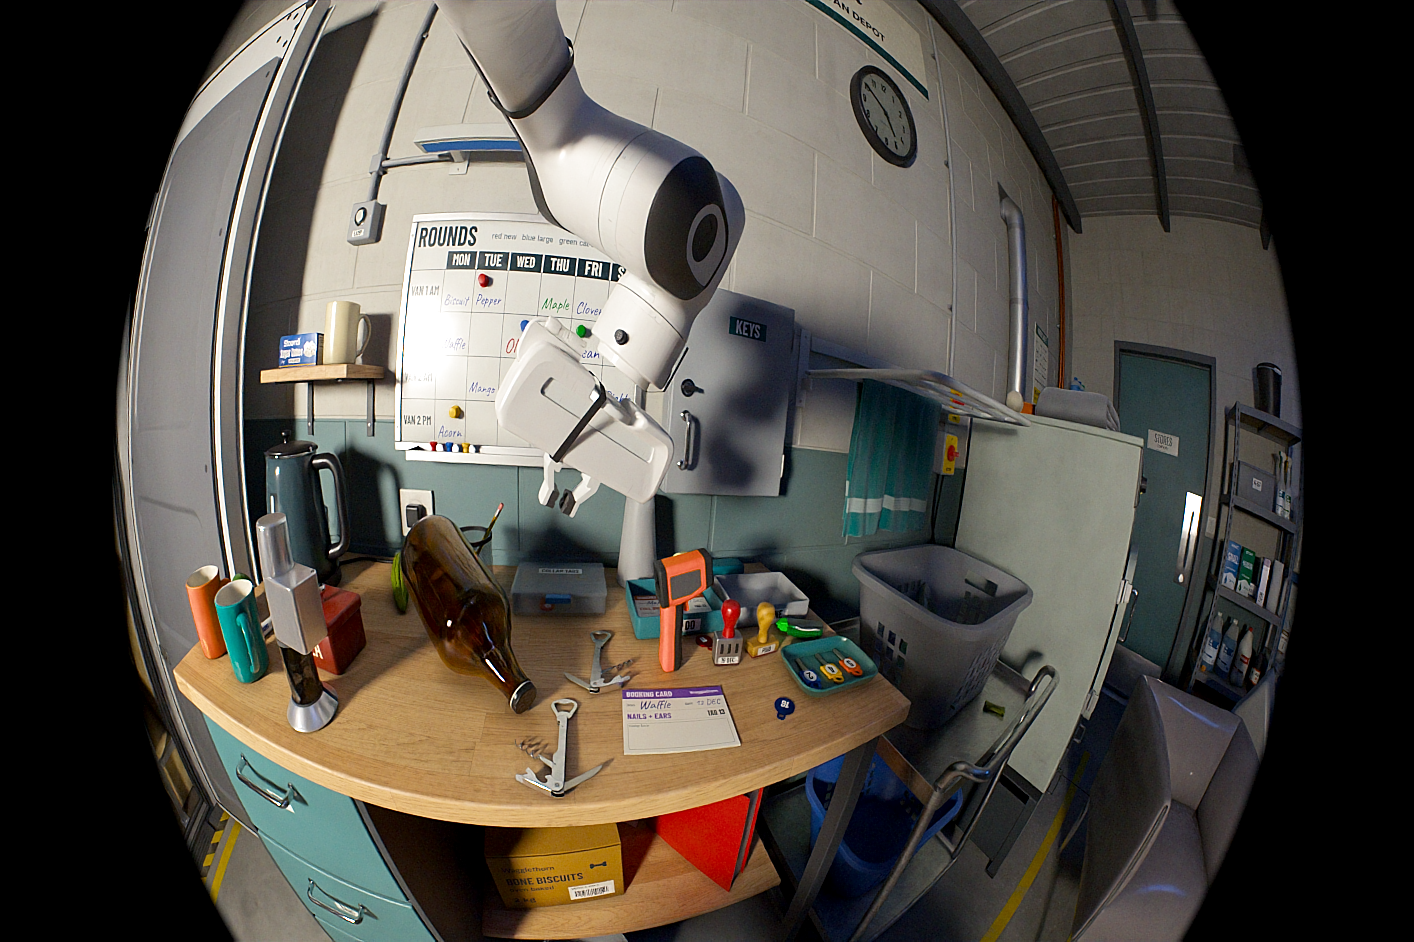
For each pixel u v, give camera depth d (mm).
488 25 87
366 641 351
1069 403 762
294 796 159
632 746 358
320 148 338
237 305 215
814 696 458
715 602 652
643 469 396
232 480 253
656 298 304
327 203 392
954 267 1030
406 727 275
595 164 216
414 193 494
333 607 295
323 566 393
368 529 563
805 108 771
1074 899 406
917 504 927
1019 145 1239
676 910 596
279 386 408
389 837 241
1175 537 947
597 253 658
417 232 507
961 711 642
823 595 1031
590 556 769
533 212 607
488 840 487
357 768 197
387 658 350
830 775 937
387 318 522
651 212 213
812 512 965
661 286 268
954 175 1019
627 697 429
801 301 855
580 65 568
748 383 752
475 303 585
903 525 912
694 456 735
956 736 575
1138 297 1132
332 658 270
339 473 415
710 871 678
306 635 192
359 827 206
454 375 592
